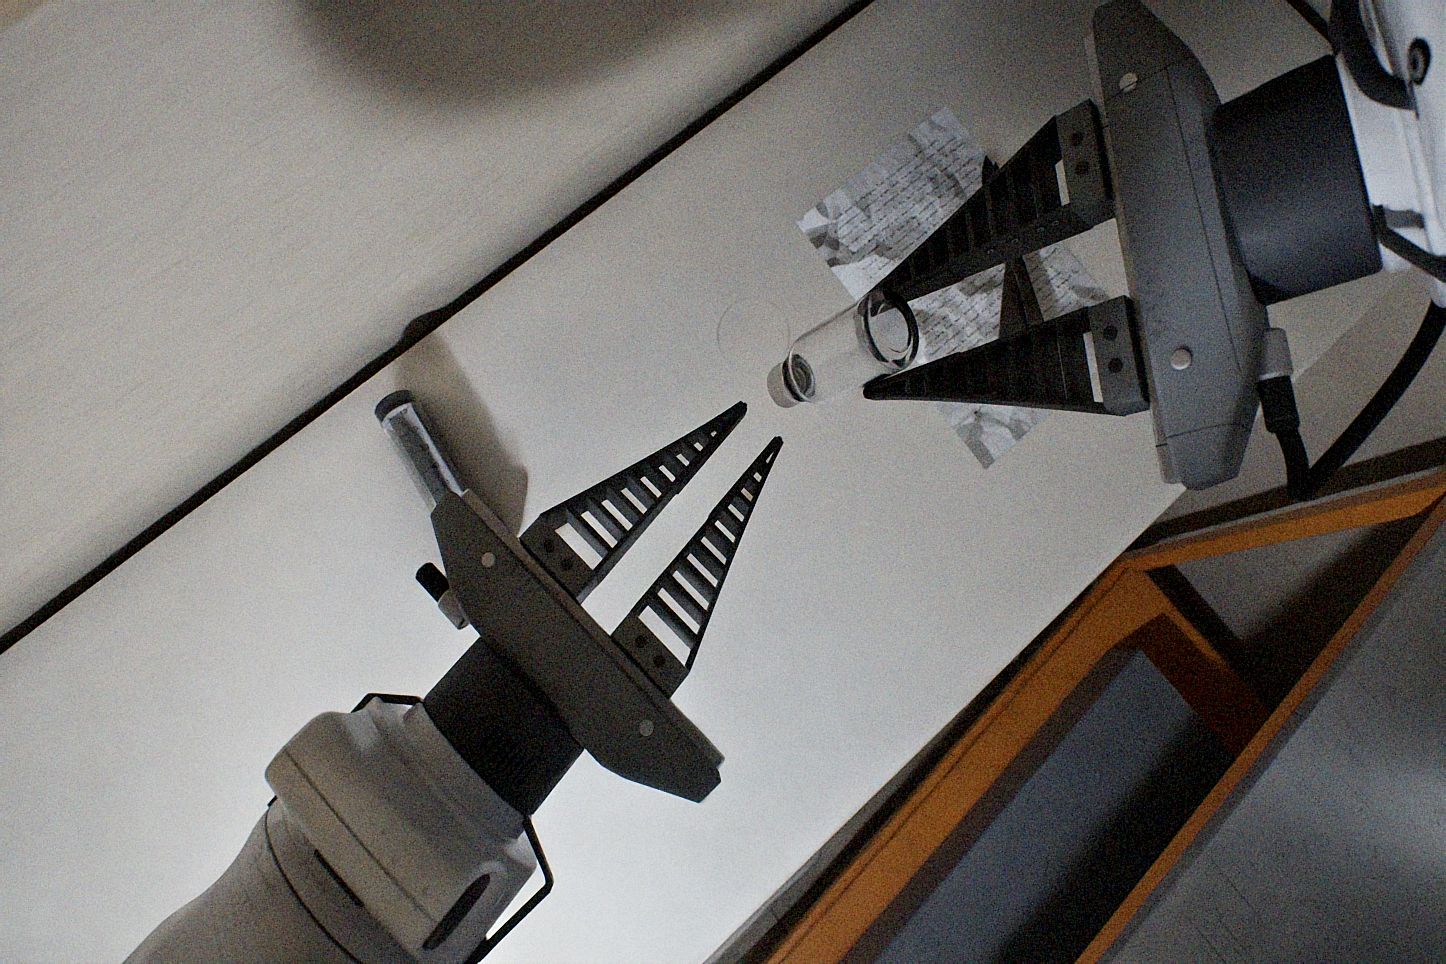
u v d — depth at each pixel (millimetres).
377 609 507
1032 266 569
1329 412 844
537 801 269
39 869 469
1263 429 941
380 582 511
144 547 515
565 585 292
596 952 460
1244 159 205
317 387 536
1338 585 983
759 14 558
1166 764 1034
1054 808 1020
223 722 489
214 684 495
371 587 510
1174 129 227
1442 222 168
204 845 472
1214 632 1293
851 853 1299
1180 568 1271
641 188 583
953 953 978
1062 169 589
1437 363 712
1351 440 213
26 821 475
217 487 544
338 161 405
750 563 516
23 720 489
